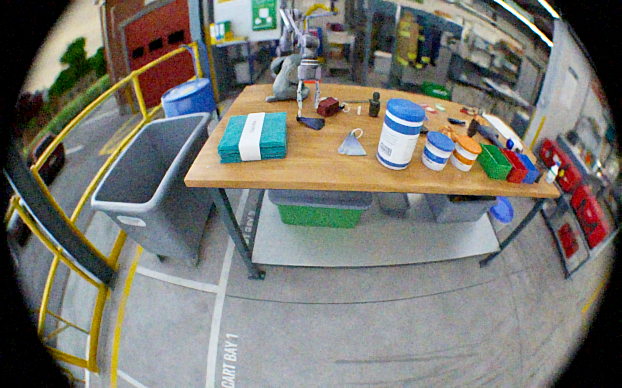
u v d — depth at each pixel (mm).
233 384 783
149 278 1167
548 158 1416
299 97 755
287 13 767
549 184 653
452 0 3080
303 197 1075
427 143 636
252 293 1196
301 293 1212
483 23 3368
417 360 878
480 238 1166
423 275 1267
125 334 821
